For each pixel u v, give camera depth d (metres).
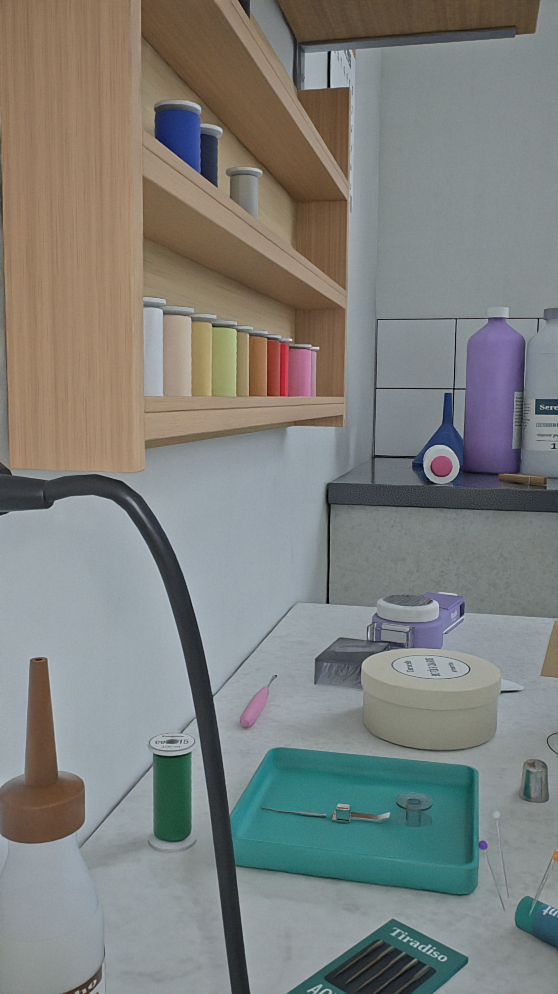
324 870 0.431
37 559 0.413
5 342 0.378
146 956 0.372
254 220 0.539
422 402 1.686
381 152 1.658
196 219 0.453
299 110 0.656
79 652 0.461
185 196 0.414
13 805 0.298
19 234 0.364
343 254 0.907
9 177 0.362
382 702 0.604
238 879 0.432
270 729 0.626
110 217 0.354
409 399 1.690
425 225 1.655
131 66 0.346
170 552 0.239
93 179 0.354
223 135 0.652
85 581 0.465
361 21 0.855
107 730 0.501
